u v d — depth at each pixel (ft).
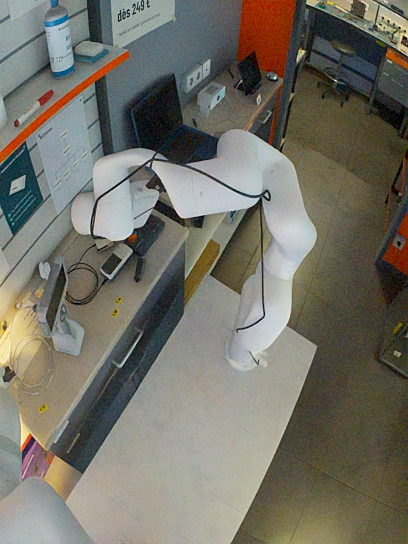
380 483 5.090
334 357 6.494
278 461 5.437
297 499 5.063
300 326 6.845
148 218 3.039
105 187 2.034
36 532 1.011
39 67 2.565
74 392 2.998
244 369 3.547
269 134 7.261
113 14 3.177
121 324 3.401
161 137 4.683
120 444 3.104
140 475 2.959
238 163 1.909
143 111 4.203
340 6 10.926
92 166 3.915
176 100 4.778
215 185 1.918
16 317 3.348
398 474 5.139
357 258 7.849
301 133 10.404
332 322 6.912
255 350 2.810
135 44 3.771
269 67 6.457
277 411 3.347
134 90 4.187
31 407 2.870
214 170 1.923
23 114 2.167
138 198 2.557
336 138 10.481
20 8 2.050
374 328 6.853
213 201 1.958
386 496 4.936
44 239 3.604
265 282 2.495
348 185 9.248
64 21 2.199
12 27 2.084
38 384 2.989
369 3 10.050
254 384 3.497
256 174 1.913
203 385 3.475
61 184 3.528
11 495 1.090
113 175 2.036
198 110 5.424
